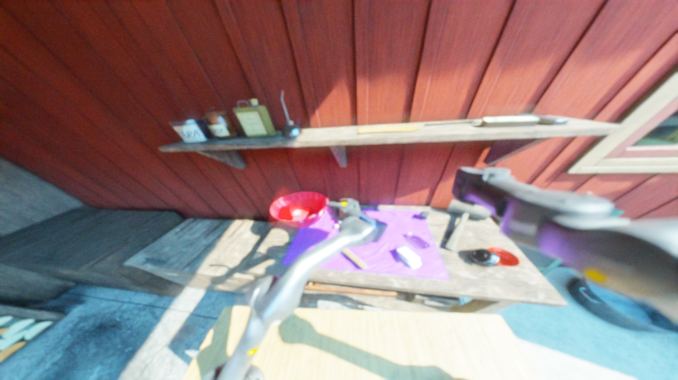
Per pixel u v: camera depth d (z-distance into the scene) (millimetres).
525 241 187
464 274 614
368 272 651
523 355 436
